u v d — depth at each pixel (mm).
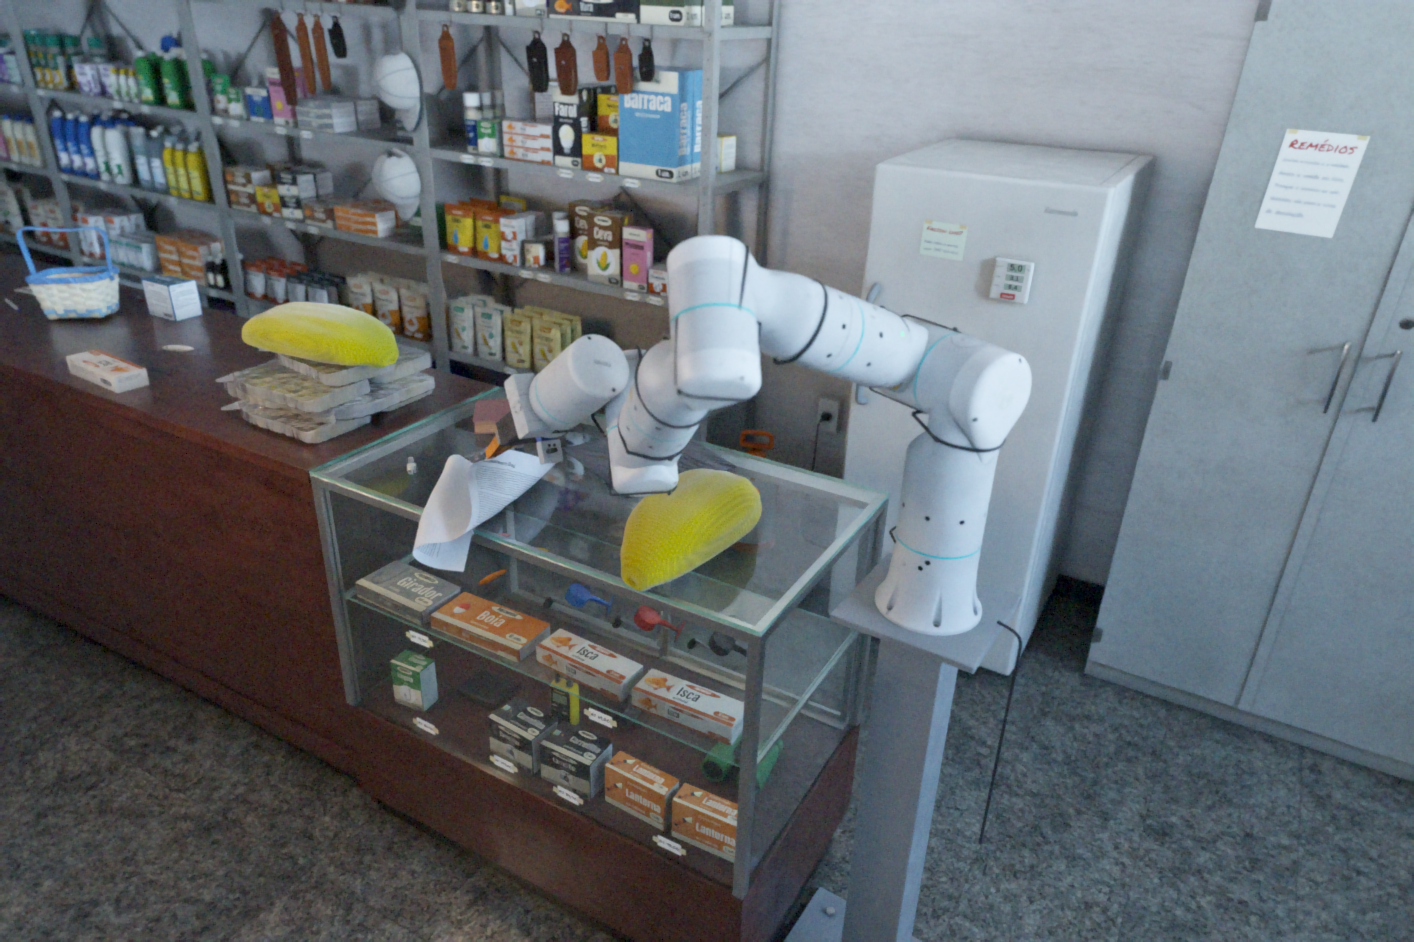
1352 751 2593
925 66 2875
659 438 1286
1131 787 2487
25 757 2472
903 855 1649
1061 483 2711
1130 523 2640
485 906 2107
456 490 1793
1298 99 2124
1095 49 2644
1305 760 2602
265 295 4246
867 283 2549
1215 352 2382
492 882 2162
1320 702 2568
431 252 3603
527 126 3198
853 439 2742
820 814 2052
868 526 1836
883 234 2479
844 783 2167
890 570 1476
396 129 3512
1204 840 2342
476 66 3683
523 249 3442
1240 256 2282
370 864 2198
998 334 2425
